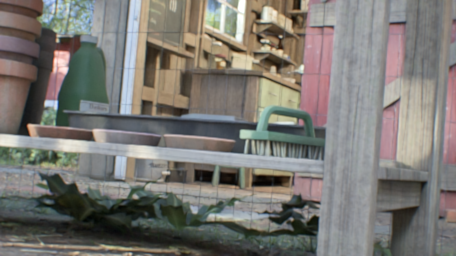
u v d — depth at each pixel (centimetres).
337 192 95.4
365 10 95.8
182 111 555.8
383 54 95.6
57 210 168.6
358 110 95.1
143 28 432.7
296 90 607.7
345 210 94.7
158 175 450.5
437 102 153.8
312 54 374.9
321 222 95.9
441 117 154.1
